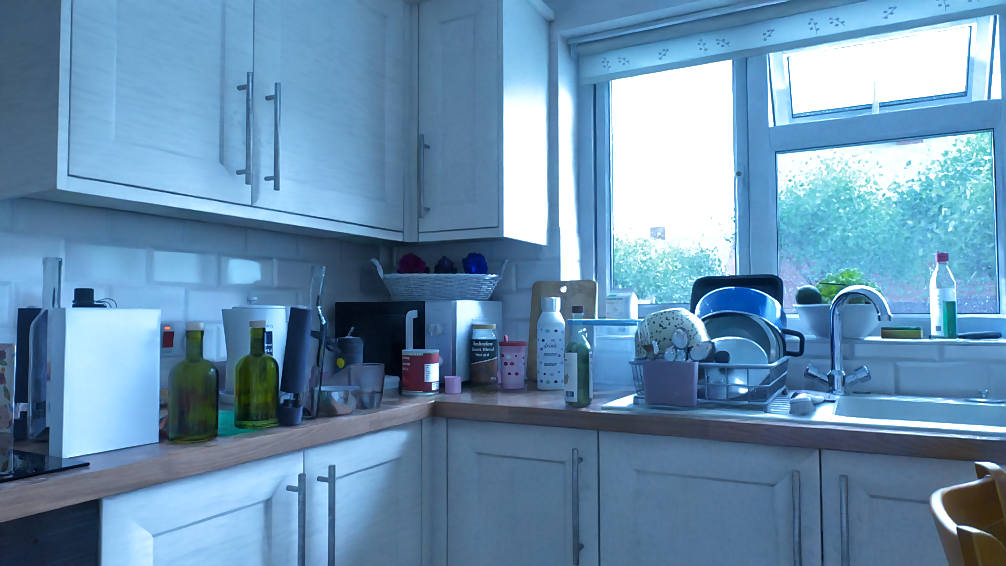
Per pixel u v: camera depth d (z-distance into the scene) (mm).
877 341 1763
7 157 1254
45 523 909
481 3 1993
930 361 1711
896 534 1237
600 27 2206
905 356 1734
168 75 1376
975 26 1907
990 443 1154
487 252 2327
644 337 1571
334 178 1803
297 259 2110
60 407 1030
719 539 1383
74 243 1511
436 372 1830
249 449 1182
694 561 1405
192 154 1422
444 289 2095
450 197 2029
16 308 1406
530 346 2178
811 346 1838
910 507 1228
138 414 1125
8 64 1263
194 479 1107
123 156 1282
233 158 1507
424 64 2083
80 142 1212
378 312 2108
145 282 1659
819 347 1828
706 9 2078
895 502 1239
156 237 1686
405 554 1605
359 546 1470
